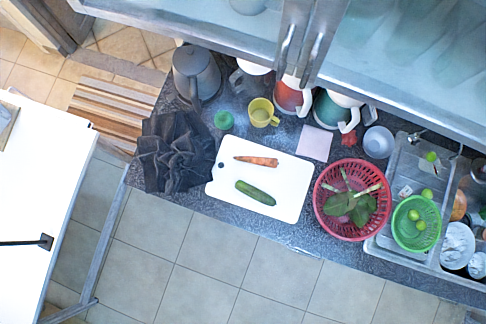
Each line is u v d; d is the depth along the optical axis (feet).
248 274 6.756
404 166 4.273
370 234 3.858
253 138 4.320
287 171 4.228
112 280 6.741
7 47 7.543
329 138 4.270
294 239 4.138
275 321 6.615
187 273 6.763
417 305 6.624
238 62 3.687
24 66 7.453
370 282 6.711
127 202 6.973
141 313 6.644
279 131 4.332
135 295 6.697
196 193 4.225
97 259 6.103
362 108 4.373
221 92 4.341
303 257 6.798
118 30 7.547
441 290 4.023
